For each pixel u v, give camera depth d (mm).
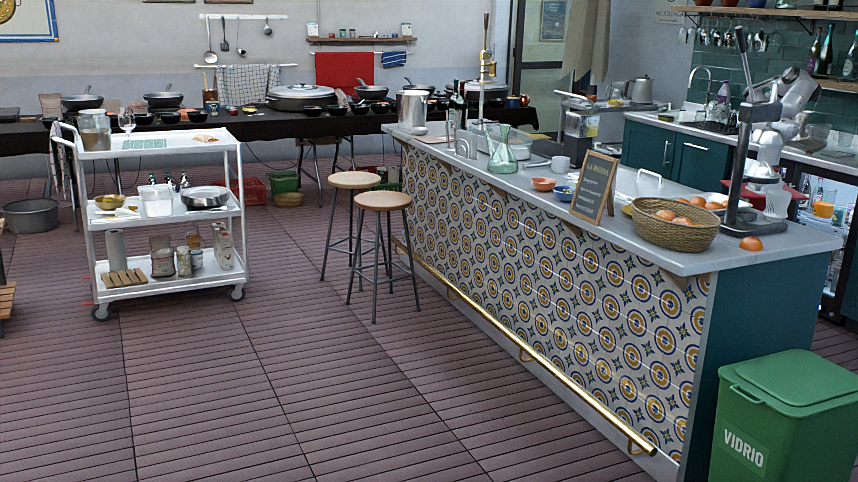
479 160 3596
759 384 2248
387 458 2792
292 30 7198
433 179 4226
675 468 2588
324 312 4028
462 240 3968
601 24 5759
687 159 4818
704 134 4619
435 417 3061
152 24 6658
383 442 2883
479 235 3778
